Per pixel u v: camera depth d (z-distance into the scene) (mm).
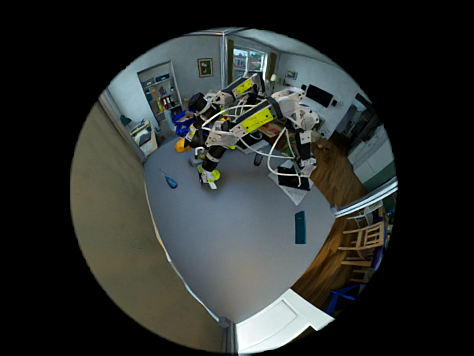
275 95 177
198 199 450
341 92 929
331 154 2060
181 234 374
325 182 1557
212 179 373
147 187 475
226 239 374
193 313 159
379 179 910
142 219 319
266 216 418
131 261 146
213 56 1017
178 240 361
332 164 1845
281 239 370
